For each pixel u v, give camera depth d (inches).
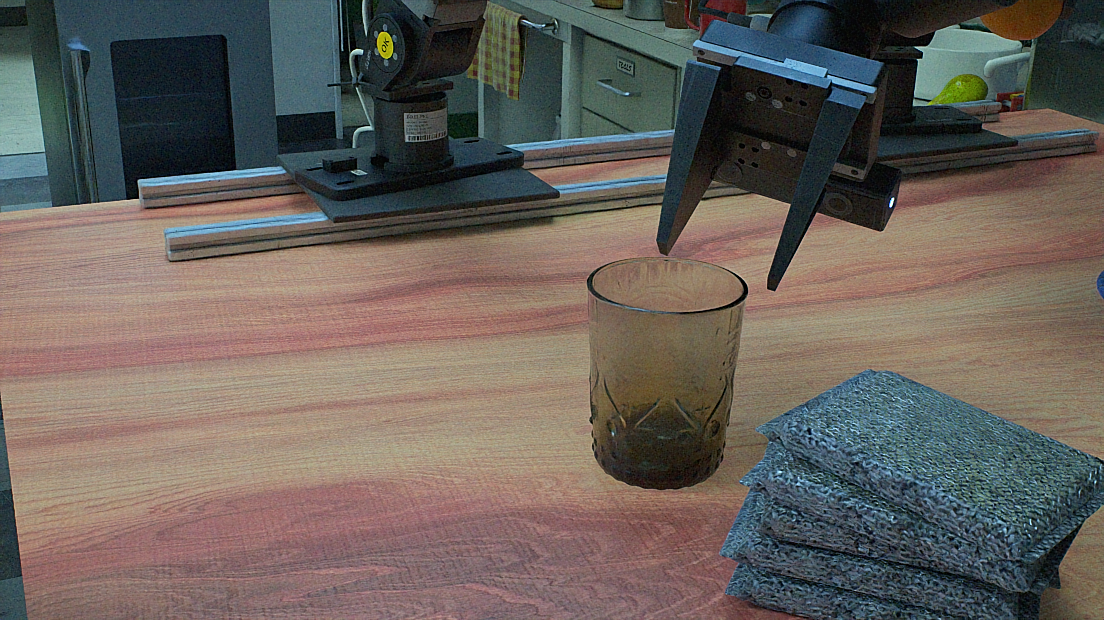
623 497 25.14
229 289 35.08
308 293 34.92
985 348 32.33
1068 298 35.70
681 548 23.48
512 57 115.39
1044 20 31.55
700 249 38.94
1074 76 65.50
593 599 21.94
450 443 27.07
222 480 25.45
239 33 94.52
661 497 25.17
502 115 131.49
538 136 134.01
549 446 27.04
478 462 26.33
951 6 26.38
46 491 24.92
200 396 28.92
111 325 32.59
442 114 41.06
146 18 91.23
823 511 20.74
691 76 26.61
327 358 30.97
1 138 183.42
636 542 23.64
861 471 20.44
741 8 89.02
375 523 24.07
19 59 235.55
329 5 180.25
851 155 27.40
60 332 32.12
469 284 35.80
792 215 25.93
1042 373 30.98
